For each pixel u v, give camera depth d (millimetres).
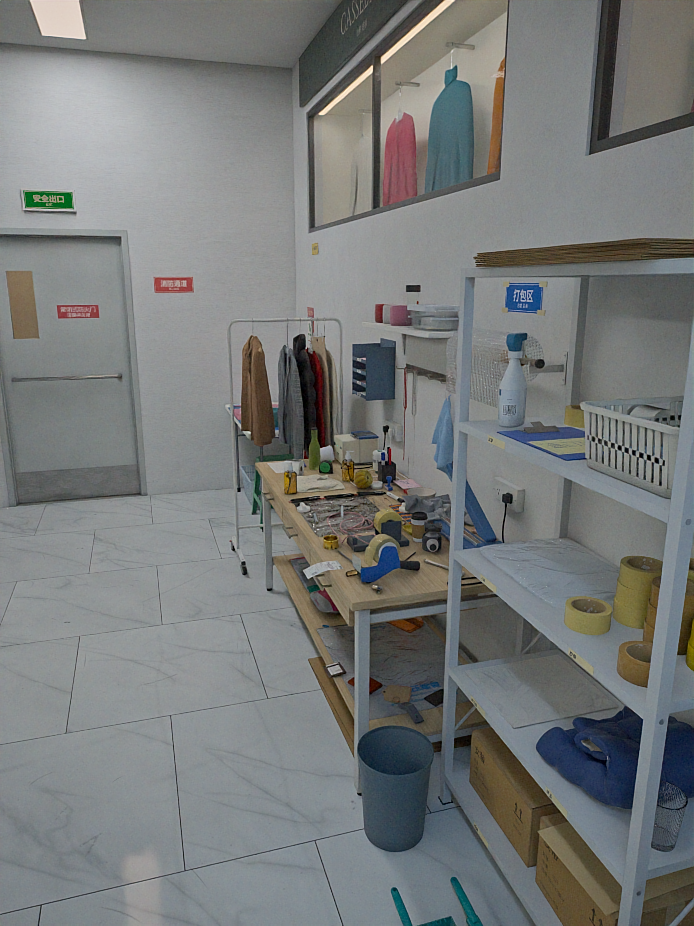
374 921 1900
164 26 4390
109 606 3754
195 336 5522
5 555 4459
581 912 1664
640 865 1379
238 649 3312
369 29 3529
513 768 2033
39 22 4256
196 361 5572
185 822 2249
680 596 1232
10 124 4809
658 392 1799
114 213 5136
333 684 2993
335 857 2112
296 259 5569
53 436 5444
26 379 5219
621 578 1634
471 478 2869
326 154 4662
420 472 3396
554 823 1804
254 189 5380
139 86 4981
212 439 5765
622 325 1912
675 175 1689
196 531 4887
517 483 2516
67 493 5580
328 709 2845
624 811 1596
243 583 4039
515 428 1901
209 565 4298
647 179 1780
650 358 1818
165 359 5498
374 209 3777
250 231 5448
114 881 2028
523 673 2152
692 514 1194
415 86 4055
